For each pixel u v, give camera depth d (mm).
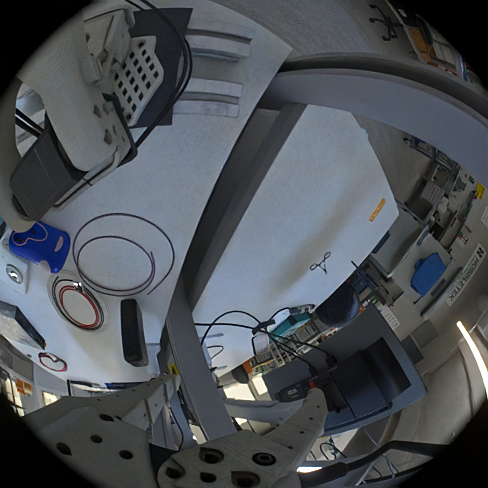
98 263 235
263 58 138
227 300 487
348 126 254
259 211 315
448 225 2196
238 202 336
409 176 2284
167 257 297
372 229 630
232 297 486
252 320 693
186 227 274
